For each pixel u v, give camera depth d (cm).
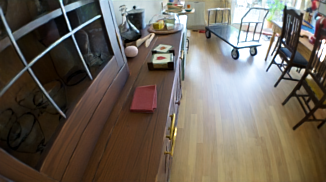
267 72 191.7
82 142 29.8
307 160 85.6
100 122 38.2
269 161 97.3
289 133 112.7
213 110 148.8
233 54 216.1
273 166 92.8
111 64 43.4
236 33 240.1
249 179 90.0
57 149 21.7
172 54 63.7
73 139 26.8
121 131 38.6
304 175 76.4
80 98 30.2
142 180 28.1
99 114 37.7
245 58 224.3
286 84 167.9
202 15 305.2
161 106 44.8
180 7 234.3
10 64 26.2
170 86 51.6
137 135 37.5
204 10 295.6
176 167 107.1
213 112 146.8
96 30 44.0
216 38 291.2
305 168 80.8
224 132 127.4
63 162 22.7
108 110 42.7
